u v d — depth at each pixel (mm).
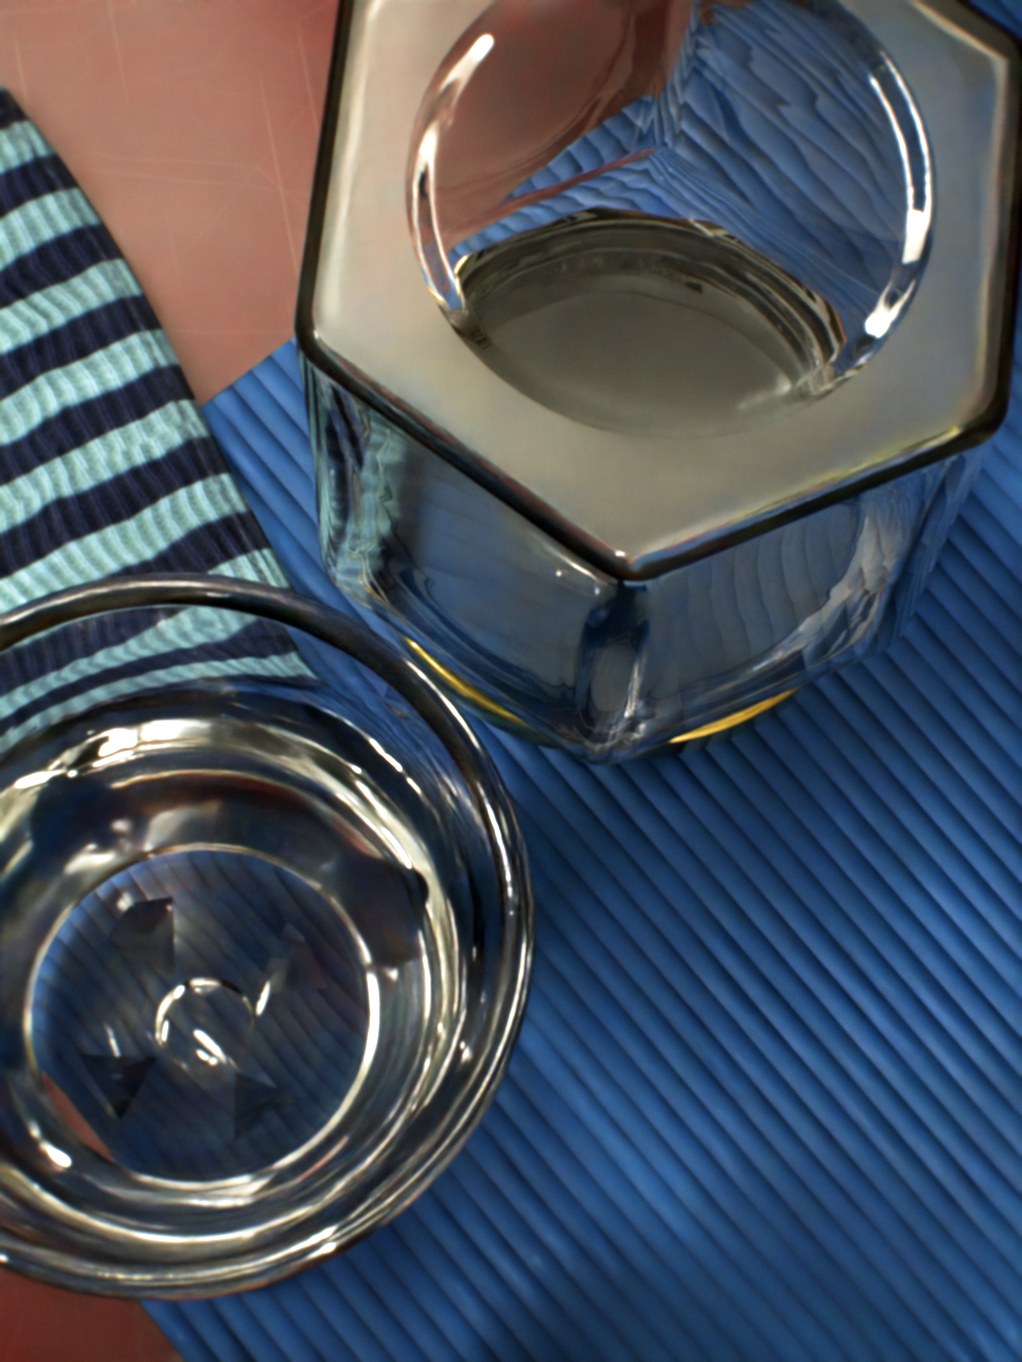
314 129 447
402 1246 407
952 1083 413
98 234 440
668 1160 410
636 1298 406
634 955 417
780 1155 411
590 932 417
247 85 448
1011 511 432
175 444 428
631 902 418
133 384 432
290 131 447
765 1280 407
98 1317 407
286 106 448
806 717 425
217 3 451
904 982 416
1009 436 435
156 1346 407
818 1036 415
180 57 449
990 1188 410
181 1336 404
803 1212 409
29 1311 407
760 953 417
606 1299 406
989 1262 408
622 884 419
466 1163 410
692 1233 408
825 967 417
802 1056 414
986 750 424
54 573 423
